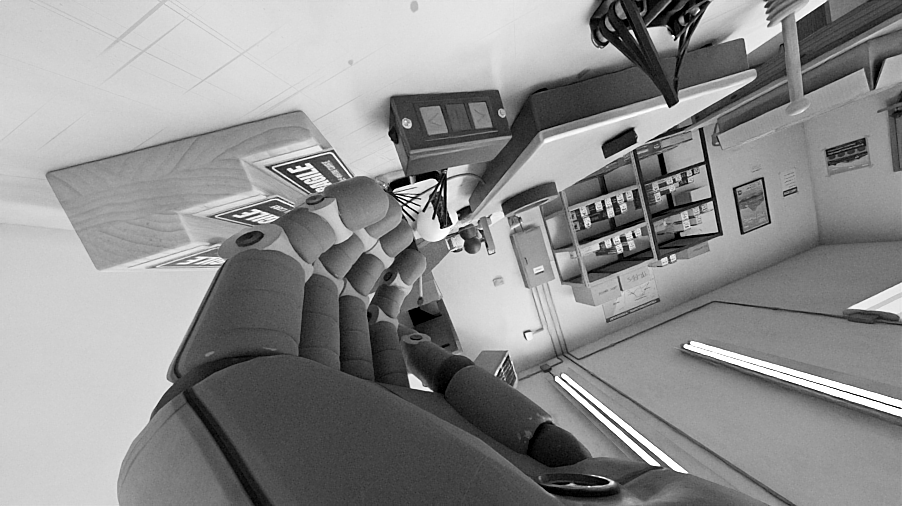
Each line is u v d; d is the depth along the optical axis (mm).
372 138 195
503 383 62
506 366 2145
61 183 127
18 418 133
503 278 2599
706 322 2453
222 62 104
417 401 55
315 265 60
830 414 1299
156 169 133
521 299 2650
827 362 1593
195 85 110
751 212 3033
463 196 493
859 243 2956
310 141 145
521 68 173
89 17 78
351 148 198
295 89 129
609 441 1571
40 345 149
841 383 1381
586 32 160
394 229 89
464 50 141
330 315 54
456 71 155
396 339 84
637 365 2180
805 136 3081
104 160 129
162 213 135
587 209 2372
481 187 390
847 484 1027
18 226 156
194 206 138
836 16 2060
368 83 141
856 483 1021
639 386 1934
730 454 1275
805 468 1122
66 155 121
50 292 160
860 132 2718
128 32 85
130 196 132
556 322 2738
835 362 1574
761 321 2192
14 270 149
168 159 133
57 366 152
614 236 2262
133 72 97
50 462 138
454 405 59
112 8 78
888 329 1678
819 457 1143
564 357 2708
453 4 114
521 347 2695
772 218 3102
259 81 118
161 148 132
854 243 2997
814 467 1114
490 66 161
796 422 1316
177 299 235
